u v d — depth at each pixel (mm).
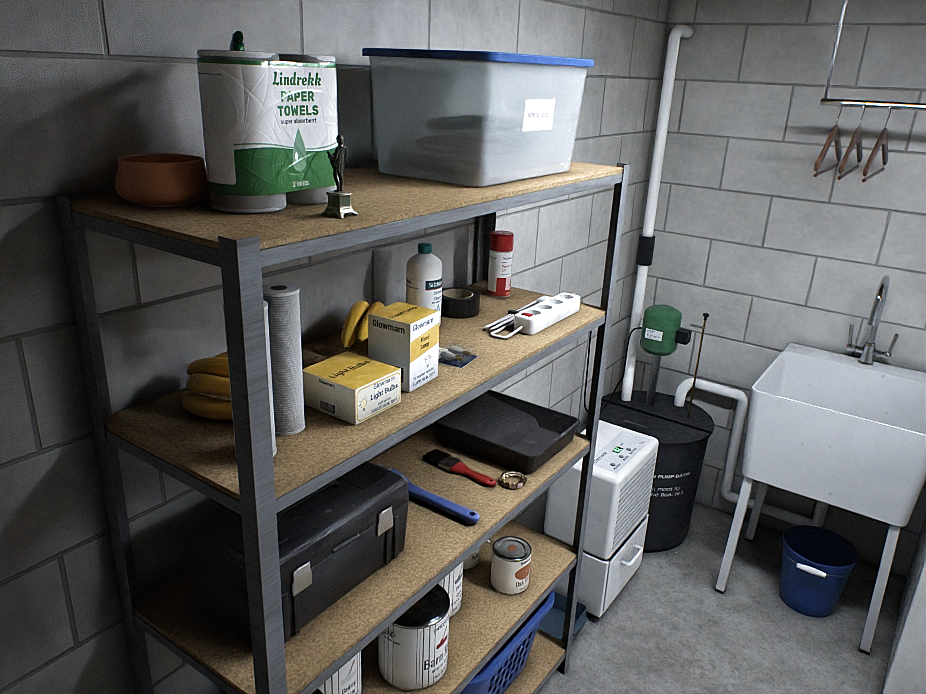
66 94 1089
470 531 1633
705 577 2855
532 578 2087
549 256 2511
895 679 2269
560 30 2209
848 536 2997
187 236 940
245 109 1021
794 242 2805
